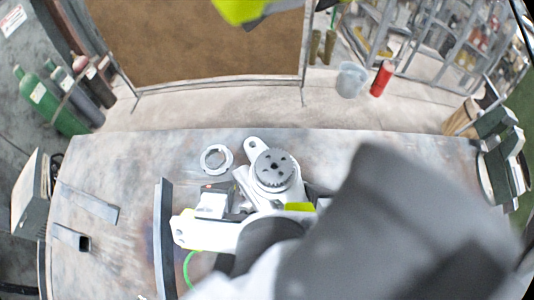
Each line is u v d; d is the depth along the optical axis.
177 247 0.246
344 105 1.491
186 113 1.529
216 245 0.128
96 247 0.232
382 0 1.266
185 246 0.137
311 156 0.312
